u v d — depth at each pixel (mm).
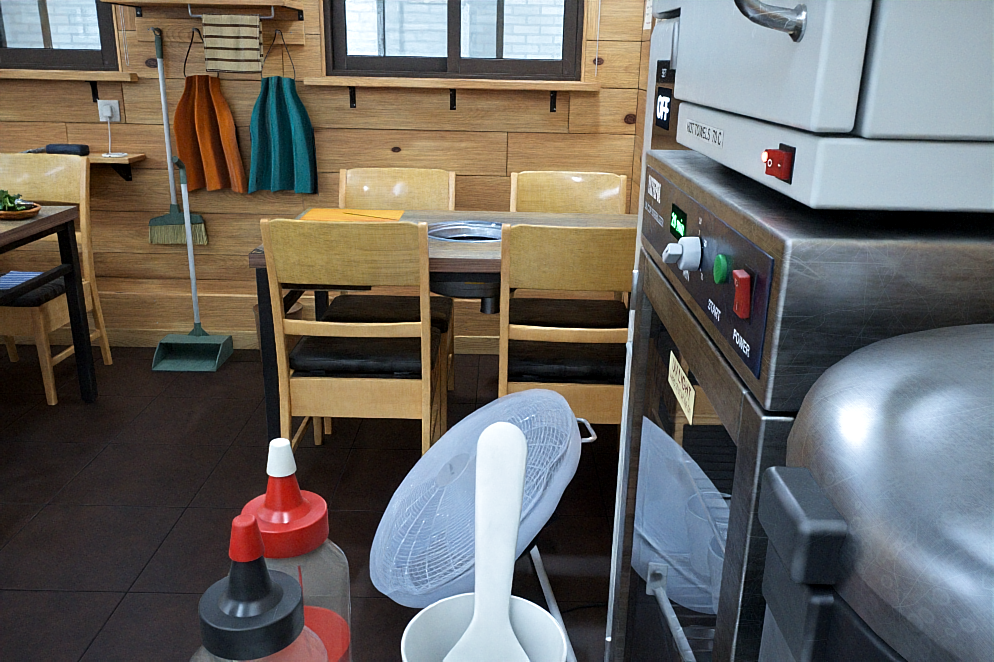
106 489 2483
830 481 260
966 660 203
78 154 3332
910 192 468
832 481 259
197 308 3533
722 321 562
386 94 3381
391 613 1959
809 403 311
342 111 3403
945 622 209
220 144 3436
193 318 3649
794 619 264
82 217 3237
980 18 436
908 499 233
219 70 3081
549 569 2141
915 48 441
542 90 3309
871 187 467
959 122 453
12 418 2944
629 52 3325
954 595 208
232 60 3067
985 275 449
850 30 440
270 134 3389
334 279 2164
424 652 463
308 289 2453
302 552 414
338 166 3472
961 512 222
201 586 2043
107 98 3392
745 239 514
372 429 2919
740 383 527
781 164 505
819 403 303
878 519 235
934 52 442
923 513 226
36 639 1848
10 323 2970
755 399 502
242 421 2960
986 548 209
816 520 247
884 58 443
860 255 446
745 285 494
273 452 411
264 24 3282
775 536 266
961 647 205
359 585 2060
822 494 261
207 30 3034
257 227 3555
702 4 715
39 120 3421
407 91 3377
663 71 1191
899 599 222
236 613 345
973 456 242
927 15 436
